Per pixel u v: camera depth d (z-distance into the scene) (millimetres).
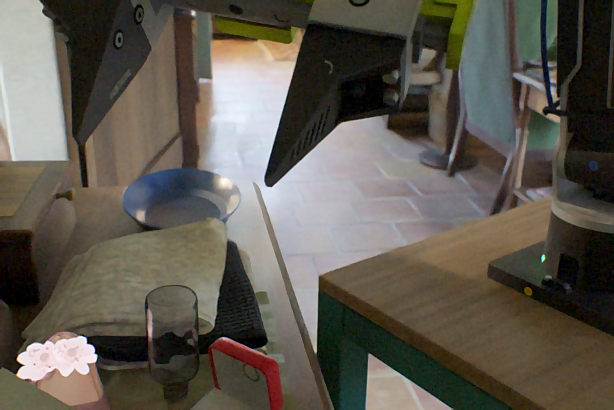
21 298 752
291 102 273
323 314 751
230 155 3827
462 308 686
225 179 1022
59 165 898
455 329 652
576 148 662
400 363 675
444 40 288
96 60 290
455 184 3476
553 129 3008
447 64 296
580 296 681
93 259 772
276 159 269
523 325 661
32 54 2084
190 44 3155
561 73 631
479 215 3131
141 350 641
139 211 966
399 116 4293
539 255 759
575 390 575
